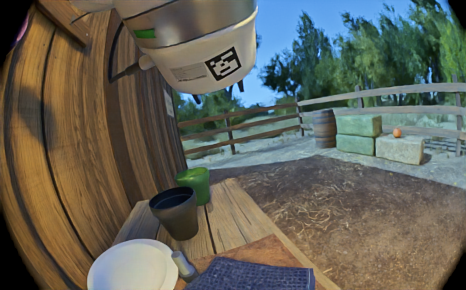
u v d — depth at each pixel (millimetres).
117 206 409
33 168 89
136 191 610
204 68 87
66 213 162
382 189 1215
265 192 1995
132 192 565
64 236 121
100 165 373
